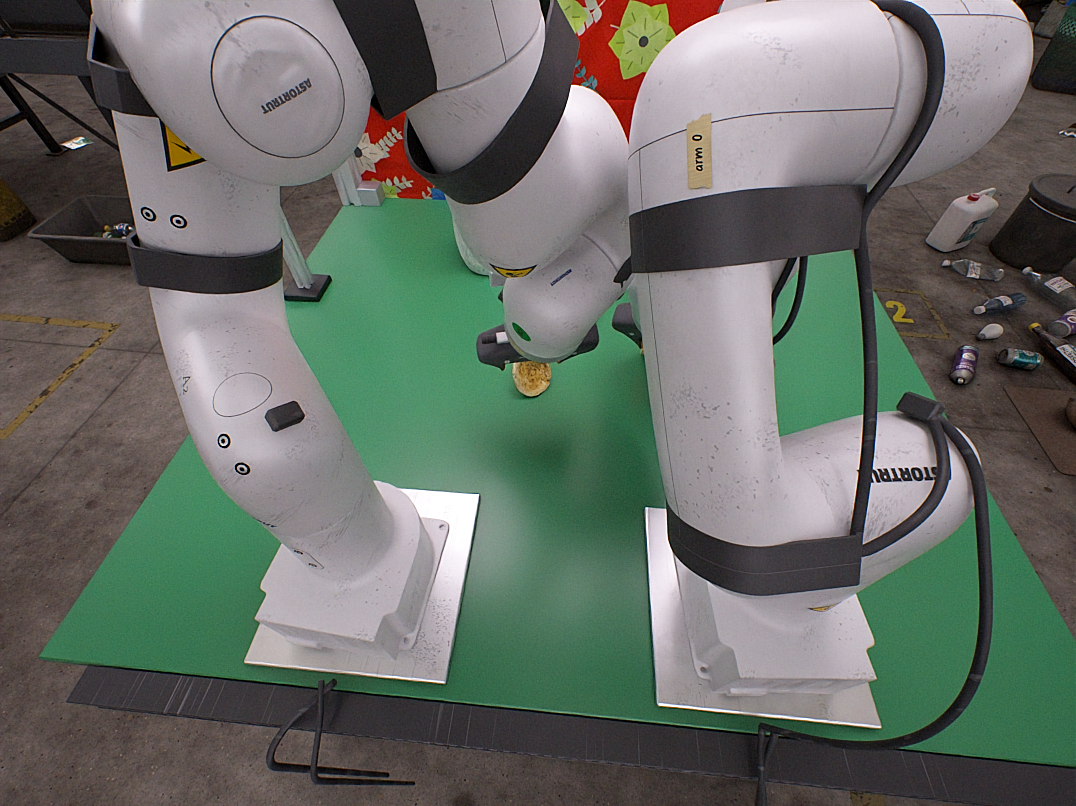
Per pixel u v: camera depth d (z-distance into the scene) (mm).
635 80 793
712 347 194
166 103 156
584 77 796
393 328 737
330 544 349
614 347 708
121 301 2108
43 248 2375
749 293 183
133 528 530
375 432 611
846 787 387
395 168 945
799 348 705
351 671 431
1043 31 4533
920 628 460
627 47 759
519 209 262
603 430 612
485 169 234
